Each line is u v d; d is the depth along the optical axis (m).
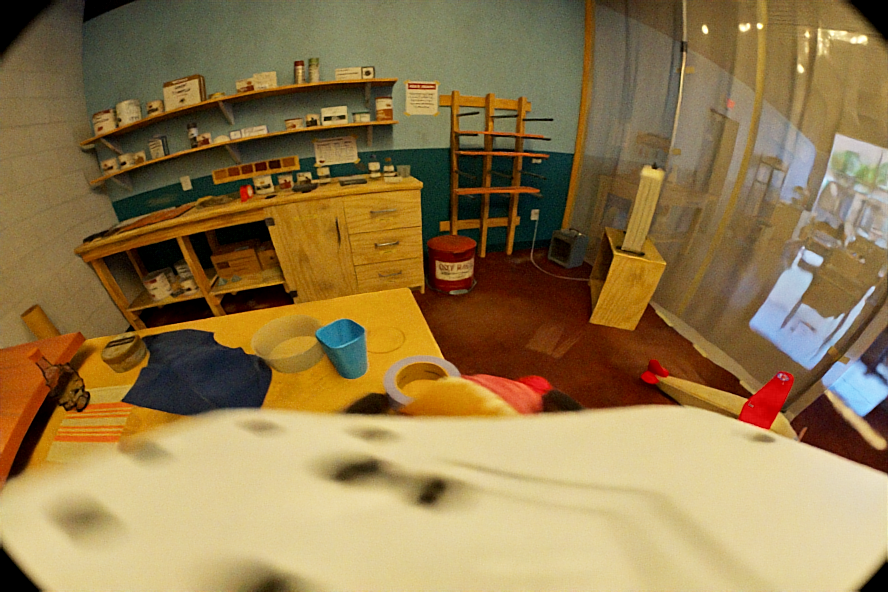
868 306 1.963
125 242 1.184
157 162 1.368
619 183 2.306
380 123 1.588
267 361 0.487
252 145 1.580
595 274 2.155
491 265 2.512
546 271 2.433
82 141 0.926
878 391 0.885
